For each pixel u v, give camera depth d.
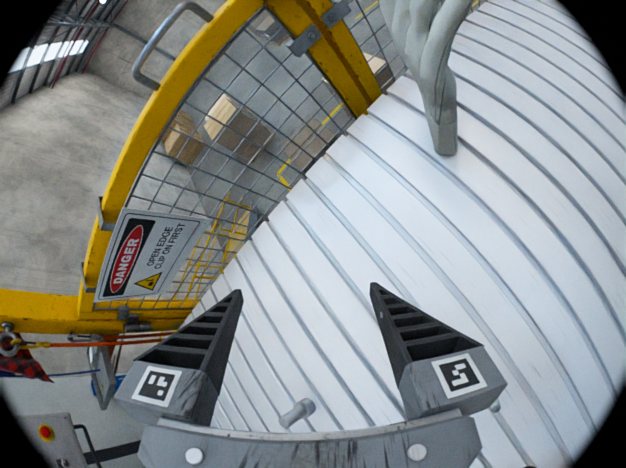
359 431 0.064
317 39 0.333
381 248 0.317
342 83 0.442
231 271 0.458
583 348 0.151
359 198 0.343
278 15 0.273
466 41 0.271
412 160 0.309
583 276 0.169
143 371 0.079
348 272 0.336
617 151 0.137
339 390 0.313
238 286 0.443
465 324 0.246
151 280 0.541
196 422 0.067
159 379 0.077
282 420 0.280
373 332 0.304
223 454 0.051
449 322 0.256
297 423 0.337
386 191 0.324
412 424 0.063
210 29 0.241
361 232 0.335
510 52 0.230
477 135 0.262
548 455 0.131
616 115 0.132
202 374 0.083
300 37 0.317
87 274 0.399
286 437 0.064
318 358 0.338
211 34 0.248
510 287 0.223
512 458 0.162
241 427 0.396
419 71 0.166
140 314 0.616
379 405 0.279
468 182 0.266
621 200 0.137
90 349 0.647
